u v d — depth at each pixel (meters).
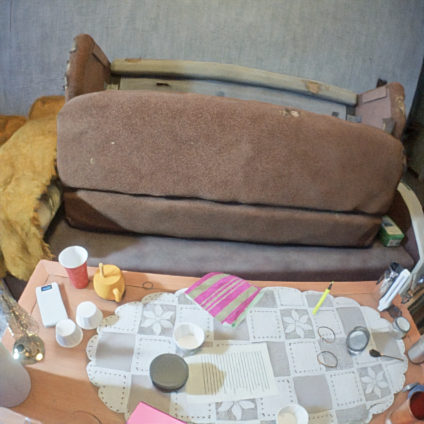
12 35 1.115
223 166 0.955
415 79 1.445
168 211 1.034
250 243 1.195
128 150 0.921
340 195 1.024
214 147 0.925
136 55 1.325
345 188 1.013
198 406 0.512
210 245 1.162
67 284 0.741
